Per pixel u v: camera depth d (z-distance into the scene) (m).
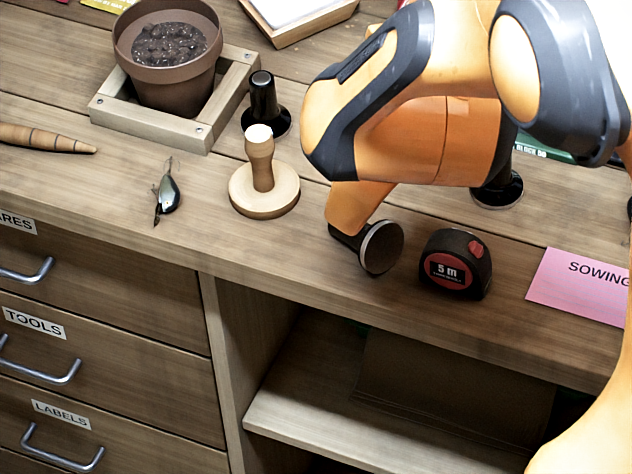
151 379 2.114
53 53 2.014
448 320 1.725
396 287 1.756
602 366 1.678
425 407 2.105
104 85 1.931
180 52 1.875
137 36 1.911
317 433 2.098
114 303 2.016
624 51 1.005
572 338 1.702
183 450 2.218
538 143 1.863
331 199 1.576
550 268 1.760
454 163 1.409
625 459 1.094
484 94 1.247
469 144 1.403
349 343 2.186
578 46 0.998
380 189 1.554
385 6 2.040
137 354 2.082
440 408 2.103
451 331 1.722
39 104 1.959
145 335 2.041
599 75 1.000
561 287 1.742
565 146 1.035
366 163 1.400
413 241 1.796
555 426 2.087
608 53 1.003
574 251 1.776
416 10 1.245
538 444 2.063
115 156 1.899
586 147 1.030
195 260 1.820
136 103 1.952
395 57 1.260
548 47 1.001
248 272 1.795
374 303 1.744
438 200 1.832
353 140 1.375
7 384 2.288
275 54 1.994
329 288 1.760
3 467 2.491
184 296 1.940
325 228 1.814
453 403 2.106
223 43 1.968
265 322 2.099
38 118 1.944
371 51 1.304
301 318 2.217
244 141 1.904
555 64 1.001
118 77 1.939
